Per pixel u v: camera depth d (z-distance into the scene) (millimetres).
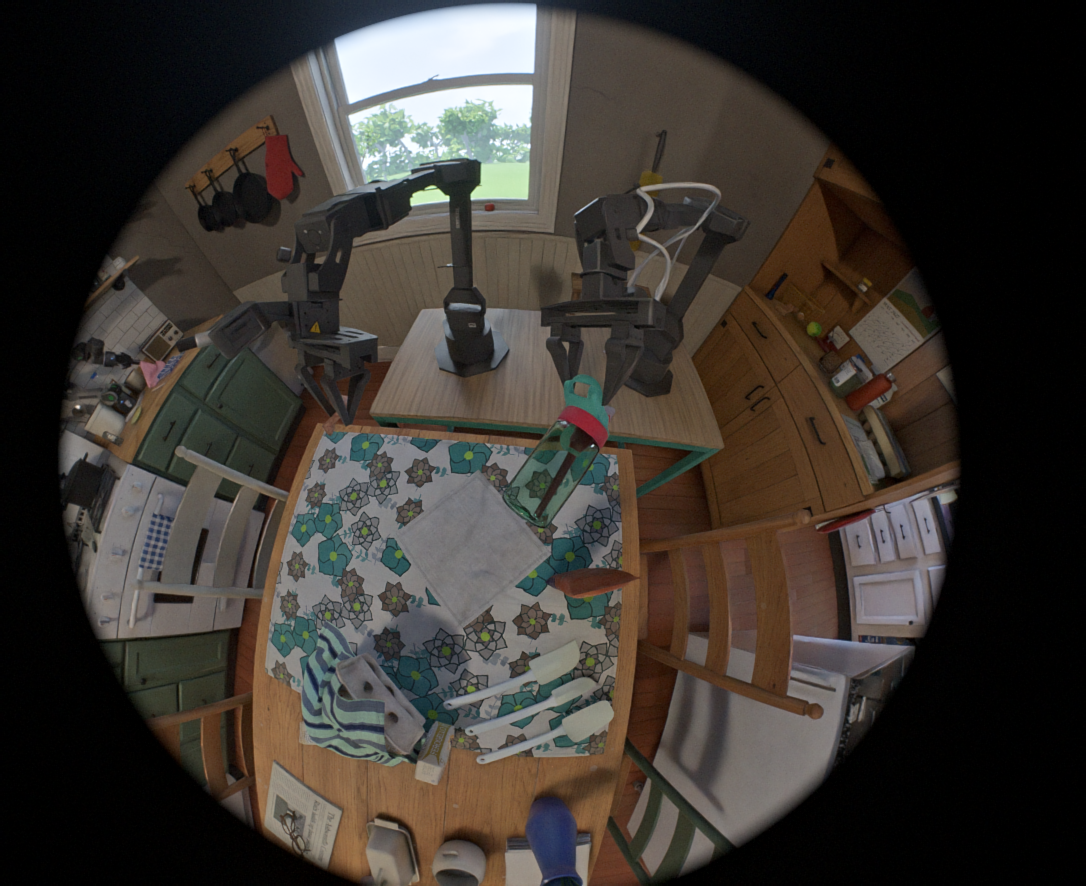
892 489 224
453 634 338
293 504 423
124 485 295
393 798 179
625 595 364
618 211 160
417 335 669
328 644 303
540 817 151
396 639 328
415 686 293
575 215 188
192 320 696
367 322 1329
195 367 579
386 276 1038
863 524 707
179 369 499
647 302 169
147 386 470
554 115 376
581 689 286
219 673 541
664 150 405
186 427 583
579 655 317
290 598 337
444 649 326
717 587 384
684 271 832
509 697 292
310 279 137
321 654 279
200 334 86
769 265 612
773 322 641
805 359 518
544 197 669
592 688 294
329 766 192
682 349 672
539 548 401
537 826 137
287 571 360
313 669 255
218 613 653
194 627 495
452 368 590
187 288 589
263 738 186
